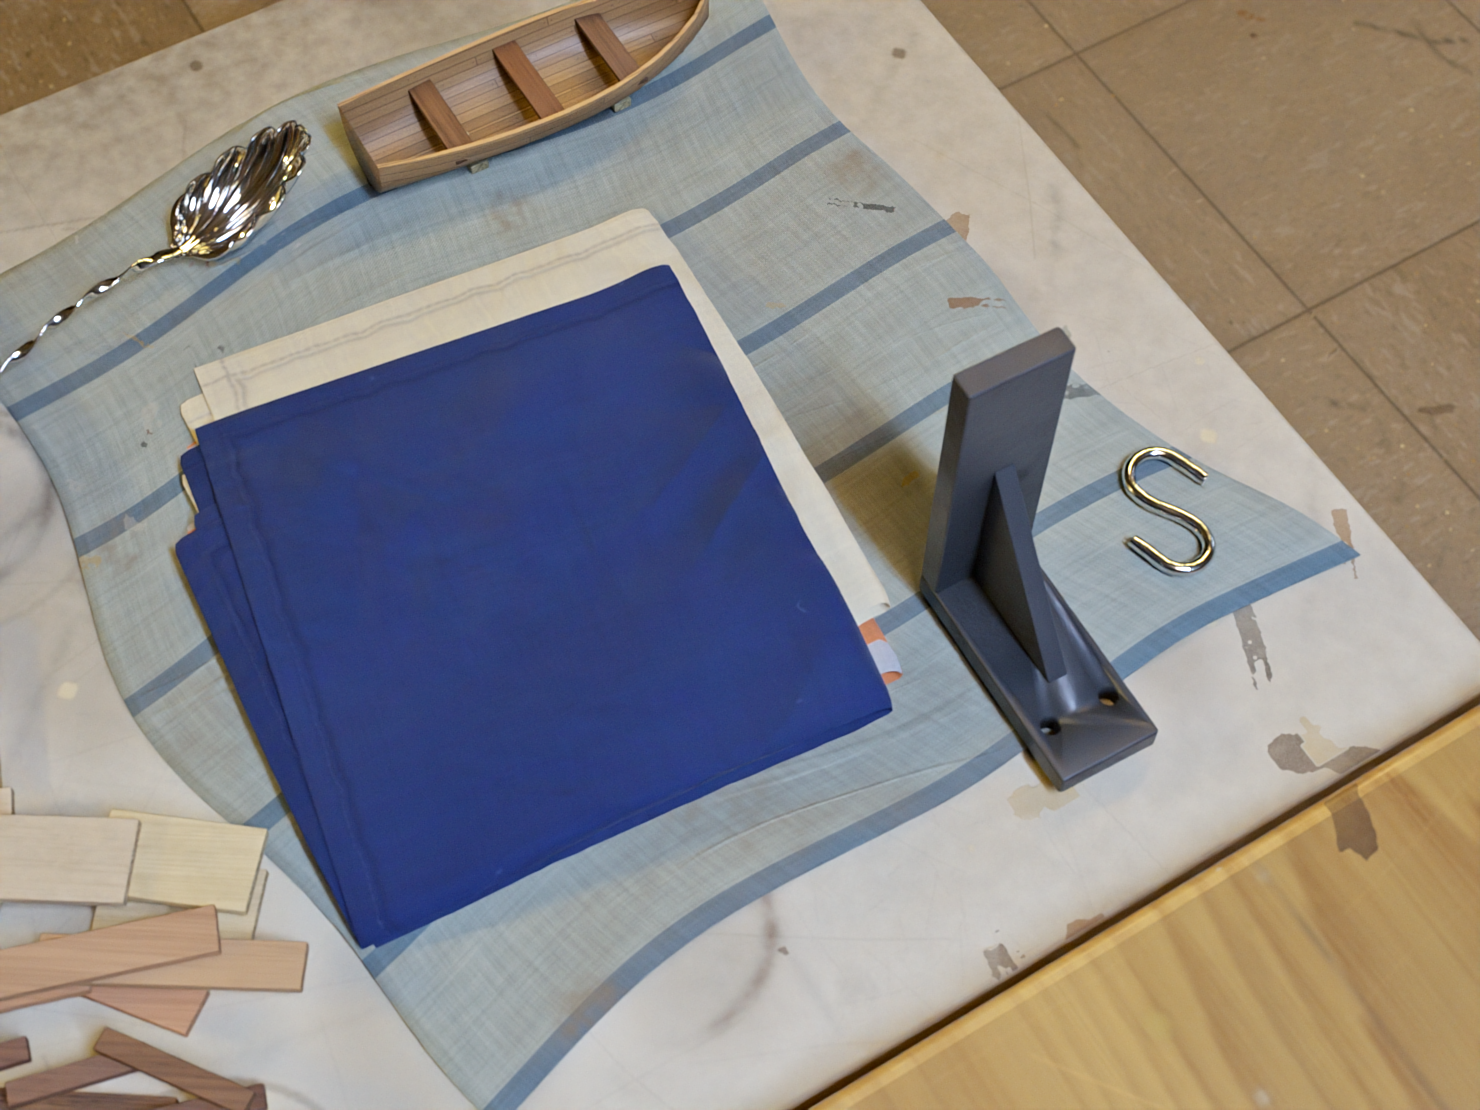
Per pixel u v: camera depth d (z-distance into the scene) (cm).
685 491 56.7
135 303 61.4
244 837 51.5
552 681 53.6
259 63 66.3
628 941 51.6
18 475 58.5
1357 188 164.5
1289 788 54.0
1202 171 165.3
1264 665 55.8
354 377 59.1
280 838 52.9
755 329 61.1
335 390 58.9
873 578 55.2
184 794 53.7
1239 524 57.7
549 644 54.2
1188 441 59.3
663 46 65.8
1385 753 54.8
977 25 173.0
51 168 64.1
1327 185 164.6
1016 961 51.6
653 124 65.0
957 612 55.2
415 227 62.9
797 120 65.1
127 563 56.9
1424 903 50.3
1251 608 56.6
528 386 58.5
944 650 55.7
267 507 56.4
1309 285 159.7
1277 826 54.7
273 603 55.0
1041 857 53.0
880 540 57.5
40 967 49.4
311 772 52.6
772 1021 50.8
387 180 61.9
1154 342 61.1
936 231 62.8
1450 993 49.2
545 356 59.2
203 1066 50.1
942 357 60.6
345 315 61.1
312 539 55.9
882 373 60.3
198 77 66.0
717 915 52.0
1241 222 162.7
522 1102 49.7
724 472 56.6
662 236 62.2
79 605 56.4
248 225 62.0
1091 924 52.1
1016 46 171.9
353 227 62.9
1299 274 160.2
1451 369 155.8
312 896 52.1
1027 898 52.4
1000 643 54.7
